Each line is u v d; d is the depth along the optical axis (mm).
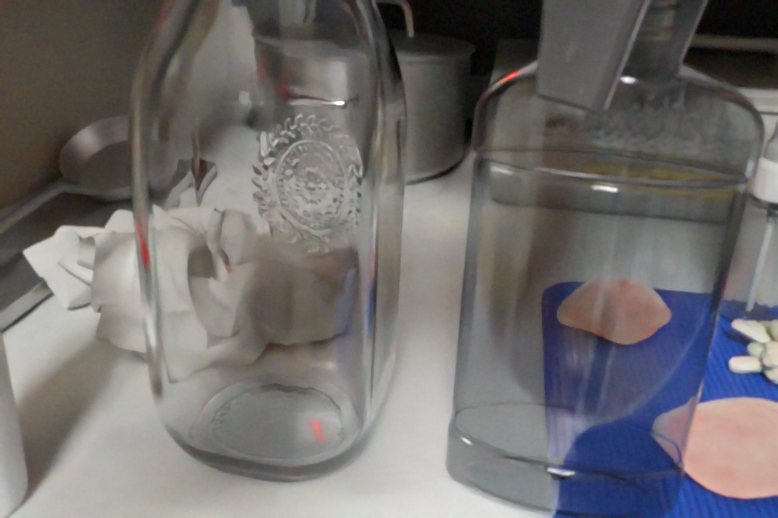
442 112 654
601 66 208
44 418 338
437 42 683
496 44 906
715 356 408
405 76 618
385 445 331
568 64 214
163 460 315
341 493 301
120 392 359
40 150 600
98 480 302
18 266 480
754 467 312
